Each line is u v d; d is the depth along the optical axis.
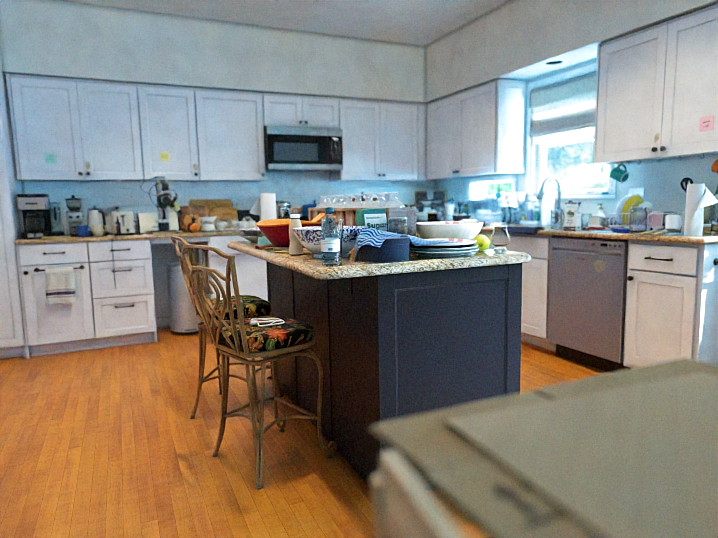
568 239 3.546
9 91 4.059
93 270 4.147
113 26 4.281
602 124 3.602
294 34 4.893
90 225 4.365
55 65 4.146
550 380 3.300
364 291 2.025
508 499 0.466
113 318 4.250
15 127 4.114
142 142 4.475
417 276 1.971
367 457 2.112
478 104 4.793
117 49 4.310
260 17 4.535
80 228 4.099
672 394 0.696
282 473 2.229
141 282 4.308
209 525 1.881
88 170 4.331
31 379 3.553
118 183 4.718
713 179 3.283
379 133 5.380
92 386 3.381
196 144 4.656
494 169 4.646
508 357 2.197
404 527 0.478
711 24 2.935
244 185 5.181
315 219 2.681
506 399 0.703
